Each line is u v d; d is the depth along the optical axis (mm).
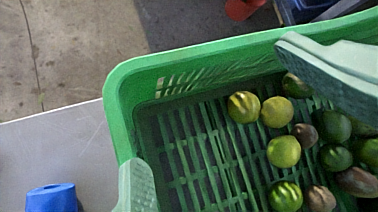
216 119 345
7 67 991
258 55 231
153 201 108
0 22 1019
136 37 1128
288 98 375
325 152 337
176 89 287
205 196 323
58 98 1013
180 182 320
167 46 1151
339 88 66
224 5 1254
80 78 1045
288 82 337
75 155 315
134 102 276
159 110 331
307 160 363
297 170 361
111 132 149
